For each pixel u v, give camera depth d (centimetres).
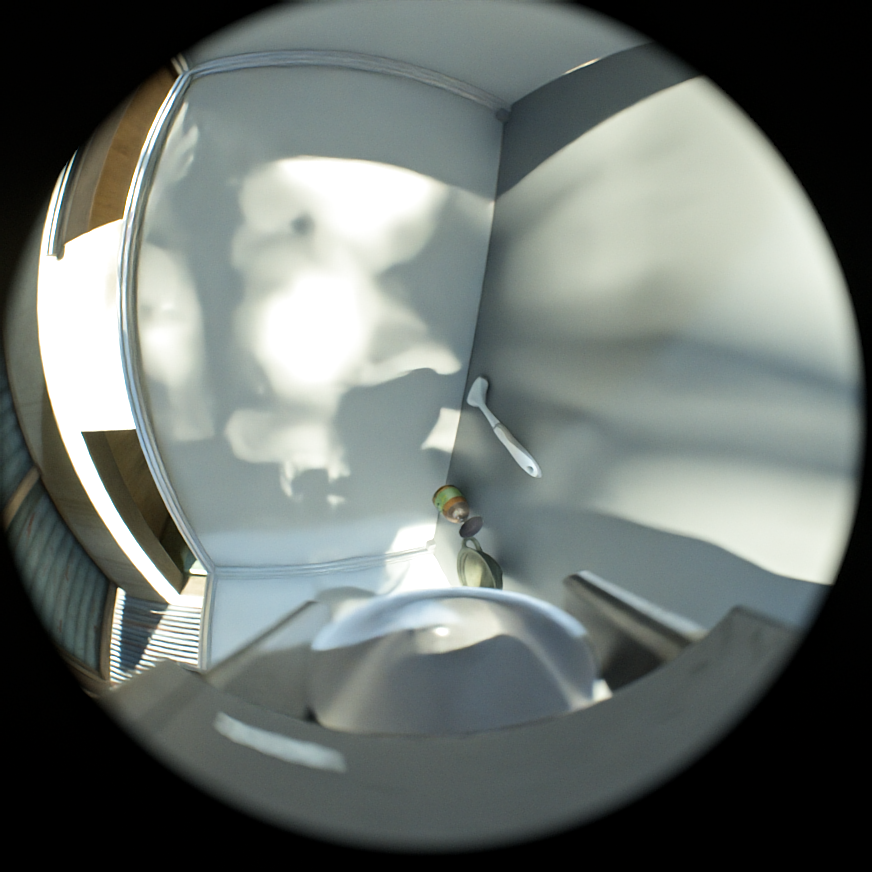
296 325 42.9
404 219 41.3
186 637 55.0
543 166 30.4
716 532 14.2
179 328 32.6
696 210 12.0
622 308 25.6
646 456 24.1
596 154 20.5
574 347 33.8
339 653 5.3
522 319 43.4
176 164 16.6
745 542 10.5
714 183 8.0
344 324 46.4
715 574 12.8
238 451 47.4
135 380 29.5
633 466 25.7
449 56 16.7
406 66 19.9
